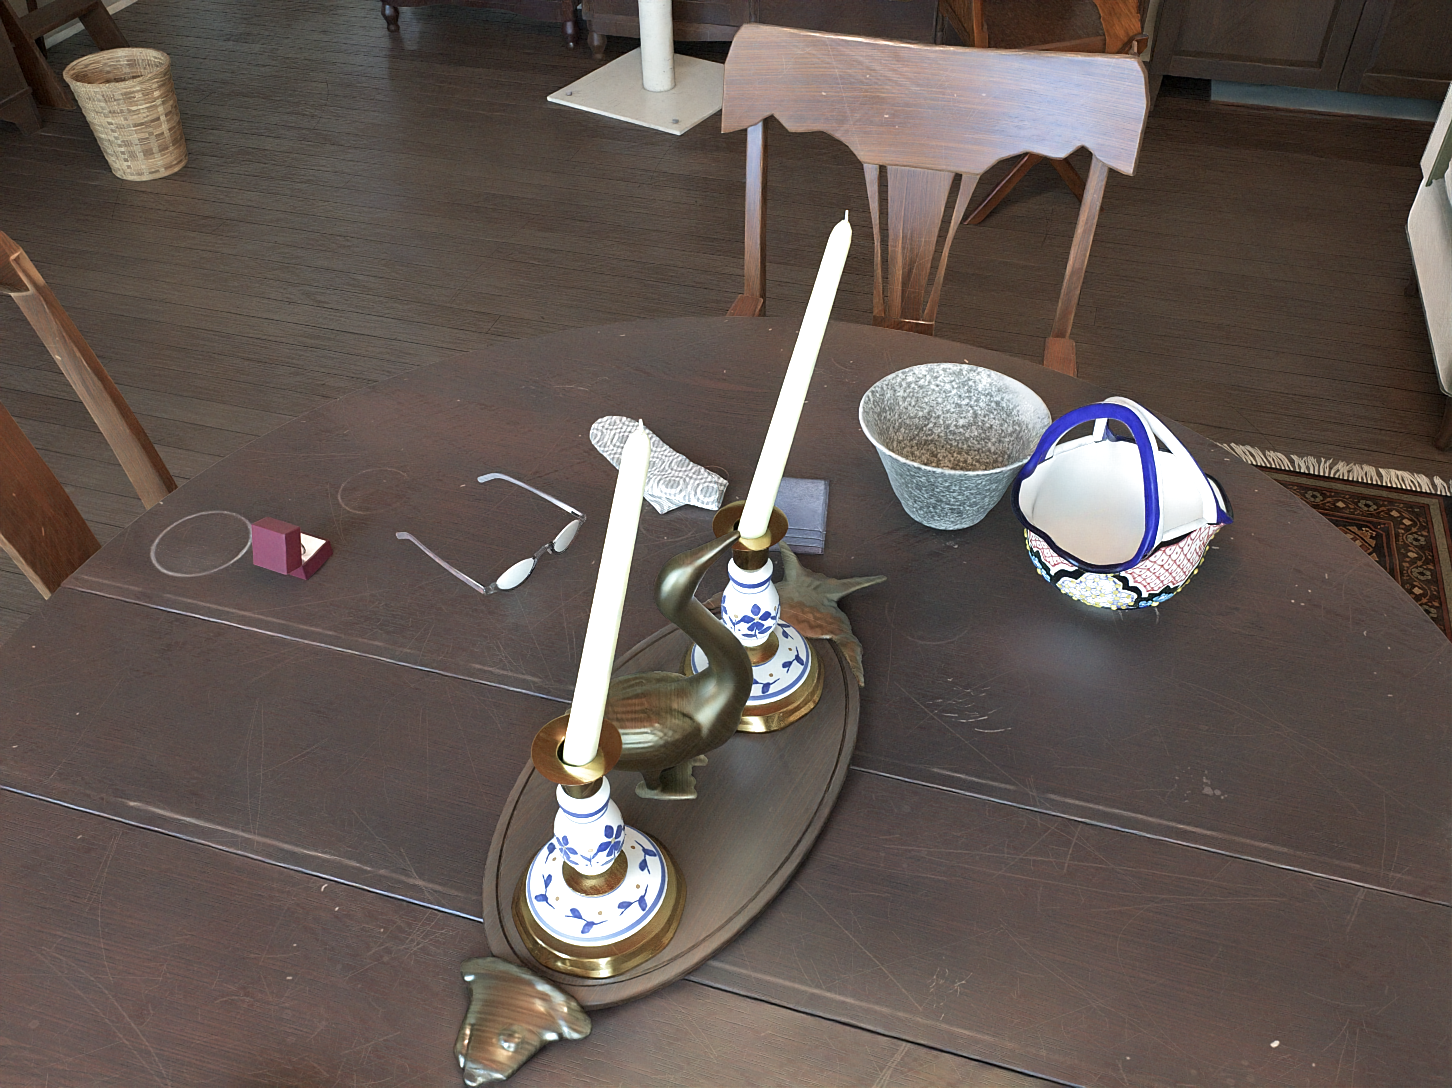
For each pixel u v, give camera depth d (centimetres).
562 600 114.6
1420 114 366.7
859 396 138.0
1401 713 103.1
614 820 82.2
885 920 89.5
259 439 133.8
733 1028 83.6
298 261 316.1
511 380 141.4
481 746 102.0
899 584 115.5
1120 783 98.2
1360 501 238.7
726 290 302.2
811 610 109.8
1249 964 86.6
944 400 124.1
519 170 353.3
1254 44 354.7
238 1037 83.7
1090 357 278.1
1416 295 294.9
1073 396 137.4
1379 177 341.9
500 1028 81.5
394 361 281.2
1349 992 84.9
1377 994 84.8
